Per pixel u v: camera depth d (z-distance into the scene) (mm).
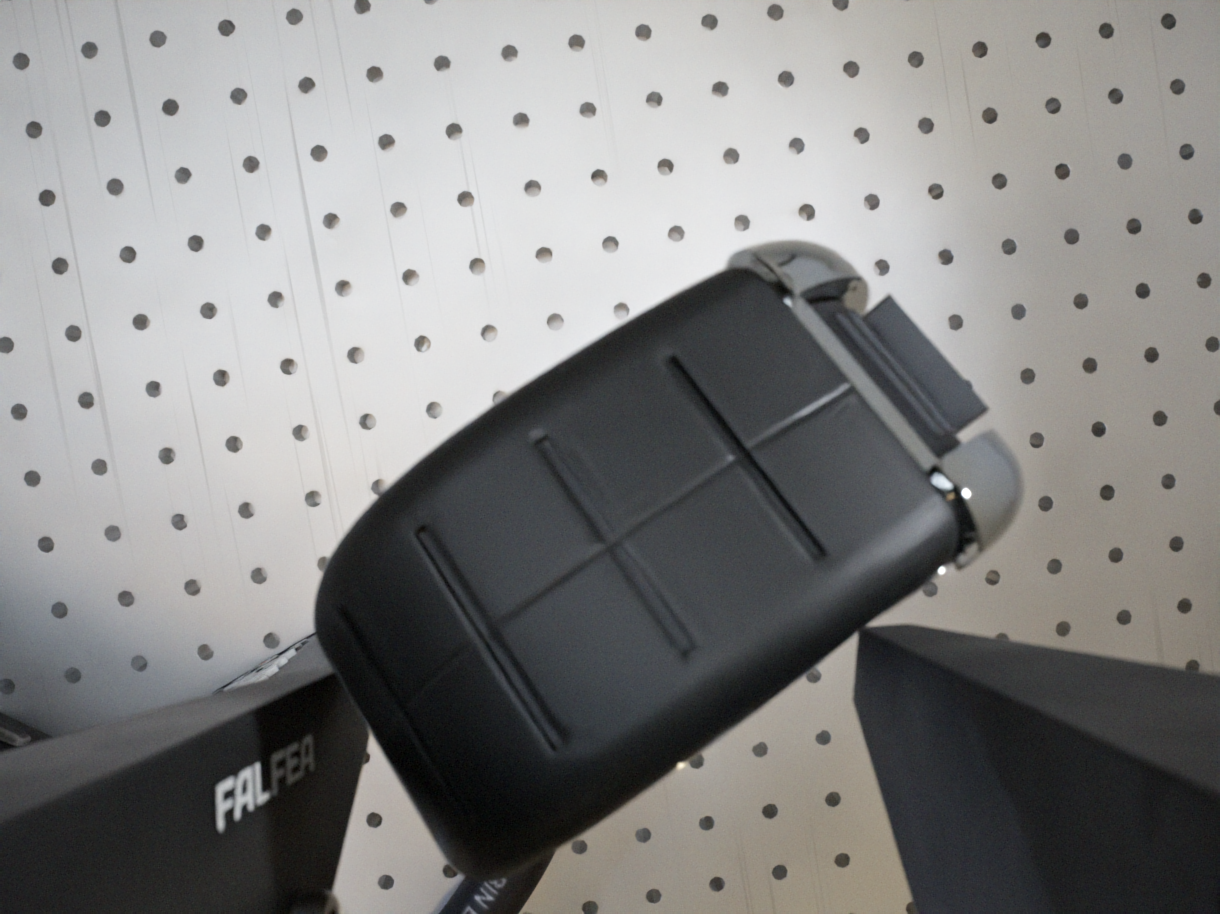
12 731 318
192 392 357
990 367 371
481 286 360
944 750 71
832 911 379
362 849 369
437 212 358
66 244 352
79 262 353
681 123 361
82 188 352
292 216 356
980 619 376
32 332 353
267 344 358
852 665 374
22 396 355
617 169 360
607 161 360
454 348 361
